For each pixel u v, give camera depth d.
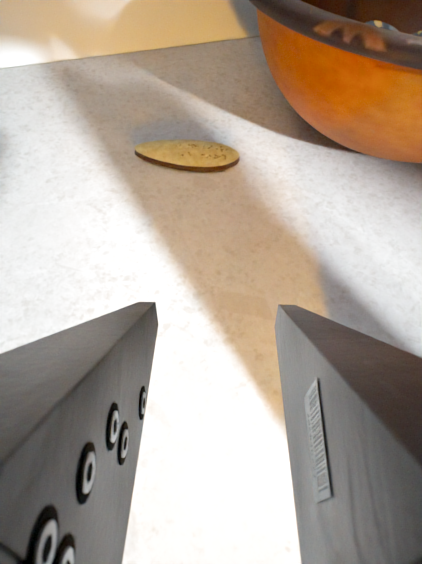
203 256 0.377
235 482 0.255
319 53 0.356
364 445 0.051
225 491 0.251
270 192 0.442
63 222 0.399
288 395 0.104
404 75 0.326
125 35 0.641
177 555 0.229
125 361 0.085
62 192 0.428
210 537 0.235
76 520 0.056
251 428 0.277
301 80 0.393
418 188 0.457
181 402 0.287
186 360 0.308
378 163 0.485
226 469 0.259
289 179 0.458
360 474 0.052
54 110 0.535
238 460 0.263
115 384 0.077
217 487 0.252
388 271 0.374
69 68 0.615
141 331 0.102
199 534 0.236
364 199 0.440
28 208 0.410
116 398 0.078
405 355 0.072
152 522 0.239
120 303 0.339
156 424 0.276
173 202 0.425
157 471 0.257
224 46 0.691
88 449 0.060
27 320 0.325
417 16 0.566
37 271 0.358
